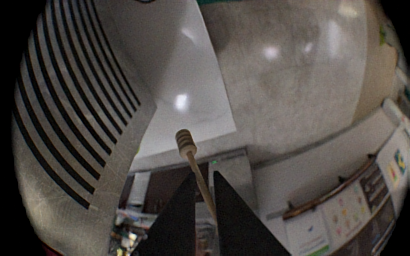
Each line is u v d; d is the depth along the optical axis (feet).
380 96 3.542
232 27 3.076
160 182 6.109
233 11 2.770
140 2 0.599
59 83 0.228
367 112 4.691
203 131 1.425
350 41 2.441
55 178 0.171
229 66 3.833
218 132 1.438
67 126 0.279
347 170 4.054
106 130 0.512
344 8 1.629
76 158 0.303
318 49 3.137
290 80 4.037
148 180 6.544
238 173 5.063
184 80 1.066
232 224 0.209
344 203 3.137
